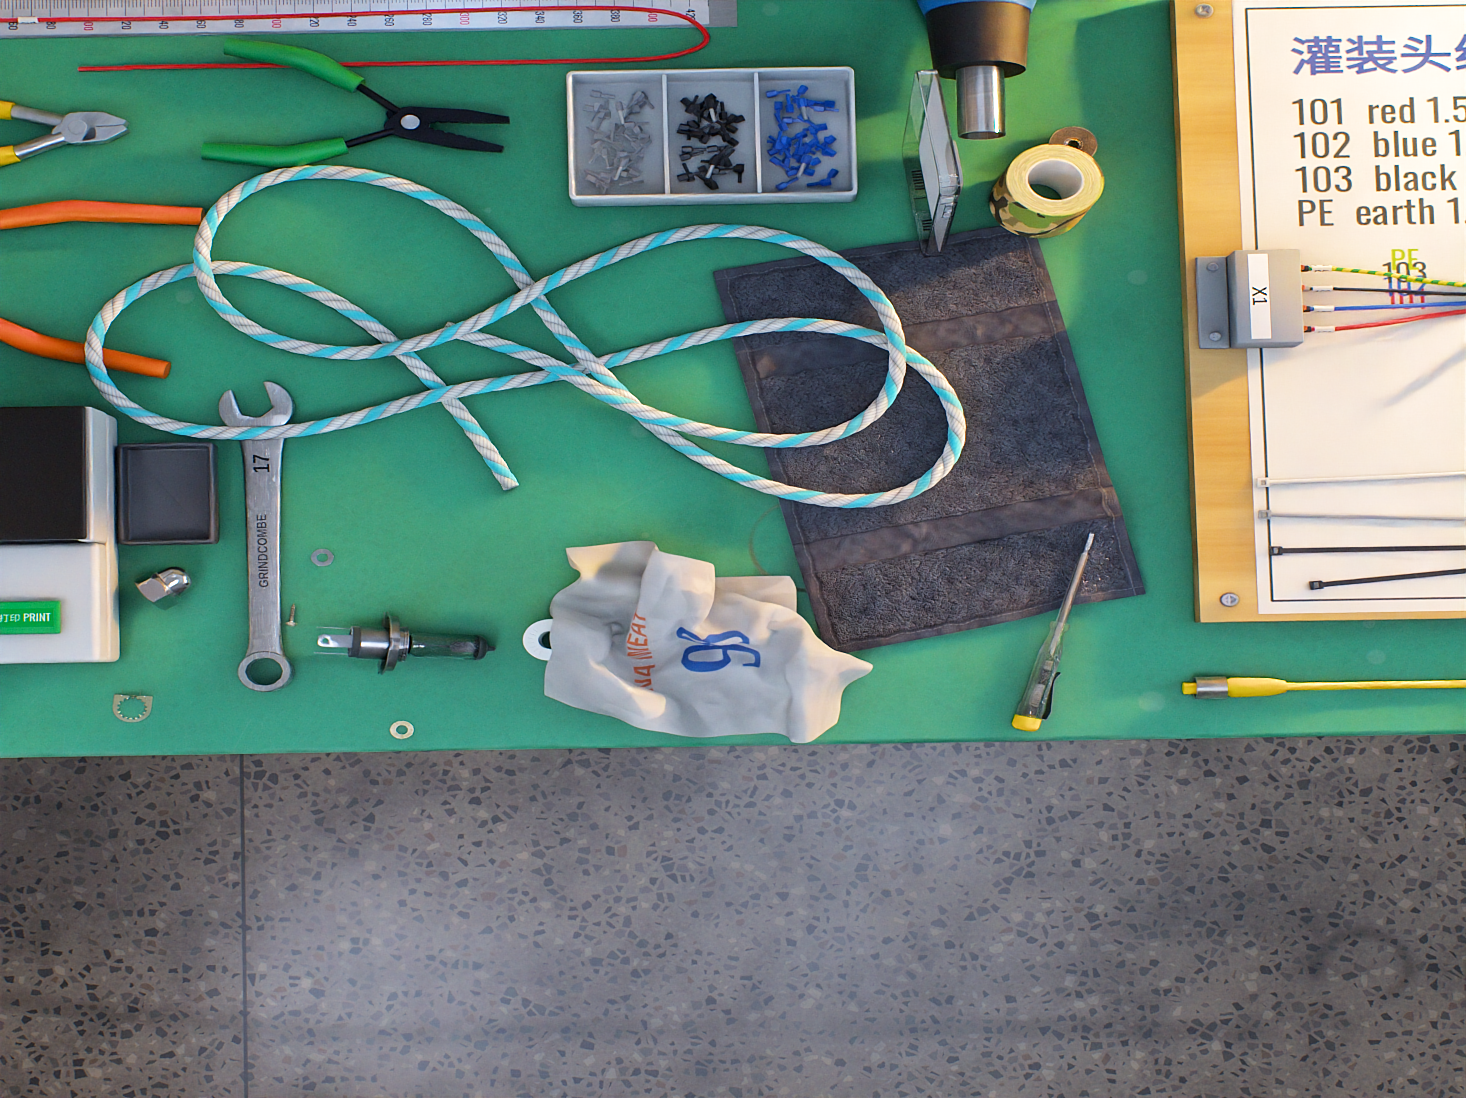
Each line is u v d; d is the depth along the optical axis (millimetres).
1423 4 1410
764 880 2186
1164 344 1414
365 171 1413
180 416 1412
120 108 1425
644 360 1414
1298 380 1394
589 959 2181
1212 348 1393
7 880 2186
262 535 1399
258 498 1401
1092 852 2187
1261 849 2187
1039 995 2178
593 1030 2176
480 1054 2175
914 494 1396
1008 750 2194
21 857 2188
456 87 1425
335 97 1425
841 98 1422
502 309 1397
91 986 2180
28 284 1417
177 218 1407
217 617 1403
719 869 2186
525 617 1403
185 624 1403
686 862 2187
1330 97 1406
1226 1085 2172
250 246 1419
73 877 2187
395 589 1404
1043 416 1407
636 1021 2177
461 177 1421
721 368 1413
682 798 2191
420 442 1410
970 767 2193
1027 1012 2177
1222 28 1409
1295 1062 2174
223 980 2180
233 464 1410
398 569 1405
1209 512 1389
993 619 1399
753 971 2180
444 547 1406
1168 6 1428
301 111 1424
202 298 1416
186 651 1402
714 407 1412
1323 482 1390
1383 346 1396
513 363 1414
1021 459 1405
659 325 1415
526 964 2181
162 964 2181
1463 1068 2173
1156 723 1398
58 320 1416
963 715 1399
